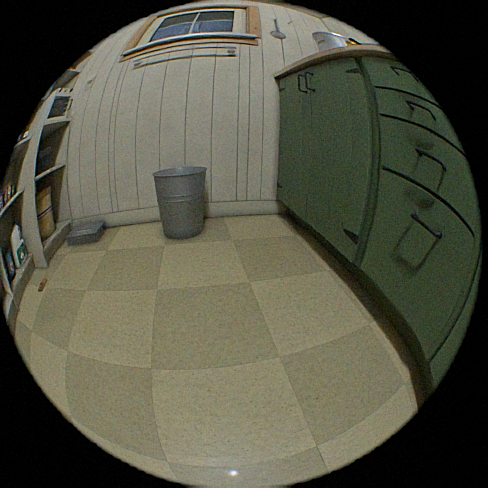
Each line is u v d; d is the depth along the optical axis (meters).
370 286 0.615
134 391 0.312
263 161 1.130
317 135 0.692
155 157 0.995
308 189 0.843
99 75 0.540
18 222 0.449
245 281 0.709
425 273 0.288
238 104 0.946
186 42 0.613
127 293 0.616
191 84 0.828
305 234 1.044
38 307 0.407
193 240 0.960
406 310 0.345
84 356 0.346
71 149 0.783
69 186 0.896
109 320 0.497
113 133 0.853
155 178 0.846
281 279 0.720
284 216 1.257
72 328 0.417
